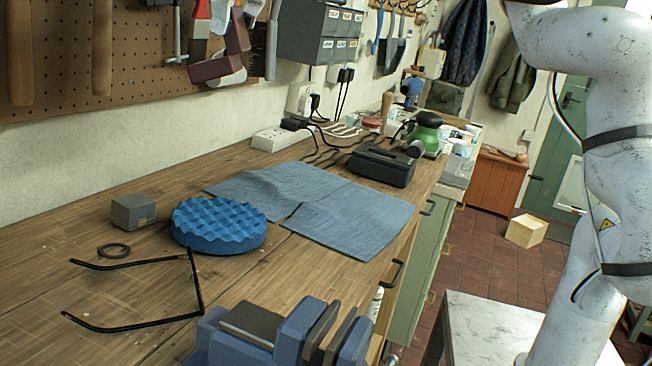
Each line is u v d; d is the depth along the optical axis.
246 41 0.579
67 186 0.790
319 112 1.837
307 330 0.437
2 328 0.495
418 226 1.722
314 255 0.776
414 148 1.356
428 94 3.762
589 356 0.711
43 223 0.701
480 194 3.727
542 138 3.831
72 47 0.689
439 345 1.013
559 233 3.658
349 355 0.417
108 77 0.703
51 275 0.594
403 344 1.872
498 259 3.025
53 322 0.519
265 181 0.985
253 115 1.338
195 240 0.700
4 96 0.613
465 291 2.568
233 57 0.573
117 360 0.489
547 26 0.606
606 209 0.689
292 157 1.220
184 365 0.486
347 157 1.315
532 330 0.916
